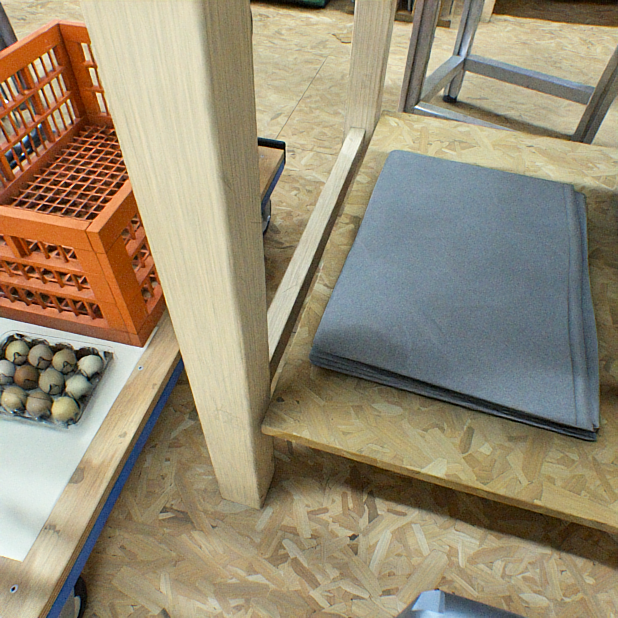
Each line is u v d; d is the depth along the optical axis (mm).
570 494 461
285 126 1352
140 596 600
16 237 537
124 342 637
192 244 308
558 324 552
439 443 492
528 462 482
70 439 553
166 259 327
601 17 1993
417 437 495
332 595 608
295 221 1085
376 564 633
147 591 604
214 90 231
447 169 752
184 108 237
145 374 613
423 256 620
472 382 499
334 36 1780
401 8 1914
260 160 936
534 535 661
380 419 507
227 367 411
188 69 221
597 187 794
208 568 624
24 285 591
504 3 2087
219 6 216
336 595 608
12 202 826
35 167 863
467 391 492
